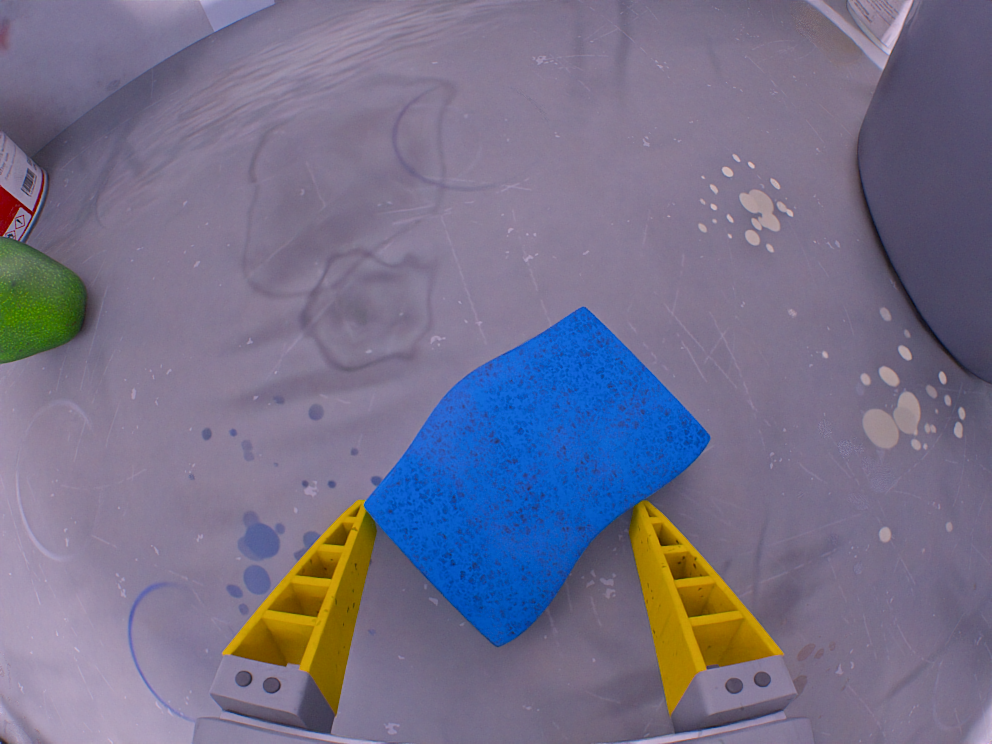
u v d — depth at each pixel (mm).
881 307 202
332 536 141
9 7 111
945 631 158
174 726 139
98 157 212
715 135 222
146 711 139
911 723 144
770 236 208
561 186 208
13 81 157
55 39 159
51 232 198
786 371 190
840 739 146
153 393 178
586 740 150
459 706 153
